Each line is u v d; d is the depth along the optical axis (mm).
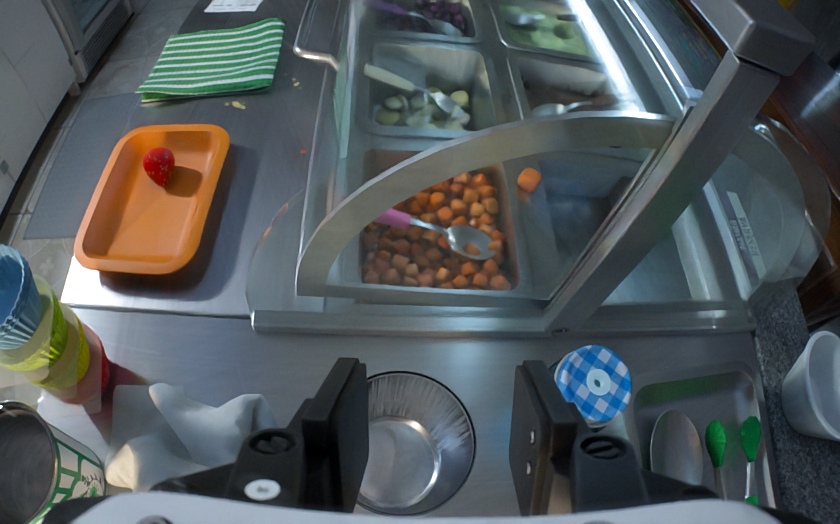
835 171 707
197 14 568
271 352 352
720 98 163
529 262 418
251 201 417
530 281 408
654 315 406
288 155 447
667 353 389
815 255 765
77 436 293
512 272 429
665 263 477
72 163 1505
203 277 375
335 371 116
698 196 493
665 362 384
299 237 404
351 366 119
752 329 404
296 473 75
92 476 251
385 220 415
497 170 483
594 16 676
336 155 455
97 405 309
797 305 431
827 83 929
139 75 1782
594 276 296
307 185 393
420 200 470
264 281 380
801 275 812
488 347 374
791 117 773
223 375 338
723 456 317
